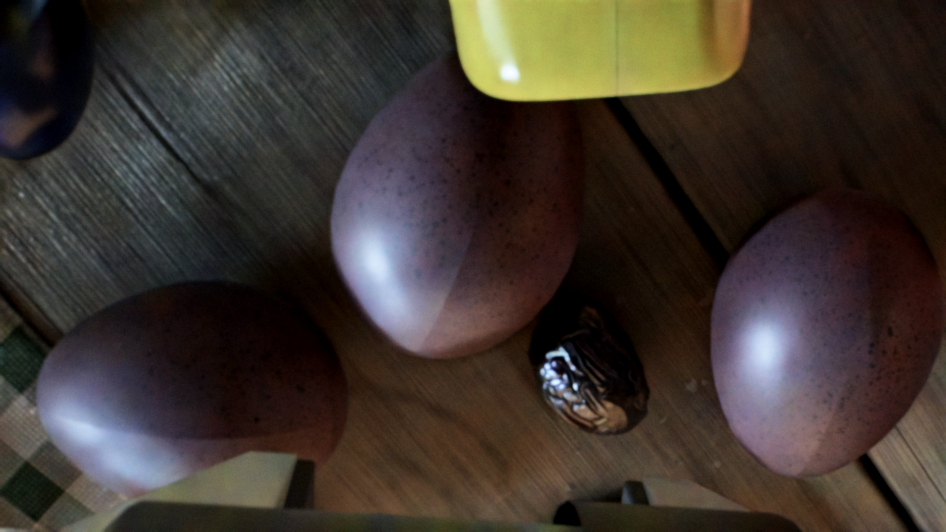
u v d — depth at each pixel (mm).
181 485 126
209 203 350
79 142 335
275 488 129
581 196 331
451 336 326
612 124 362
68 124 304
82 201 342
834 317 337
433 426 391
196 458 319
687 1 177
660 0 176
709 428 408
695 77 186
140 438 316
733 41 186
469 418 392
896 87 372
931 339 352
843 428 355
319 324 371
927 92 374
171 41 329
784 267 340
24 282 348
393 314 320
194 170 345
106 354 316
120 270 352
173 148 341
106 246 349
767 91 366
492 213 310
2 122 291
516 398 392
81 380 317
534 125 313
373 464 392
